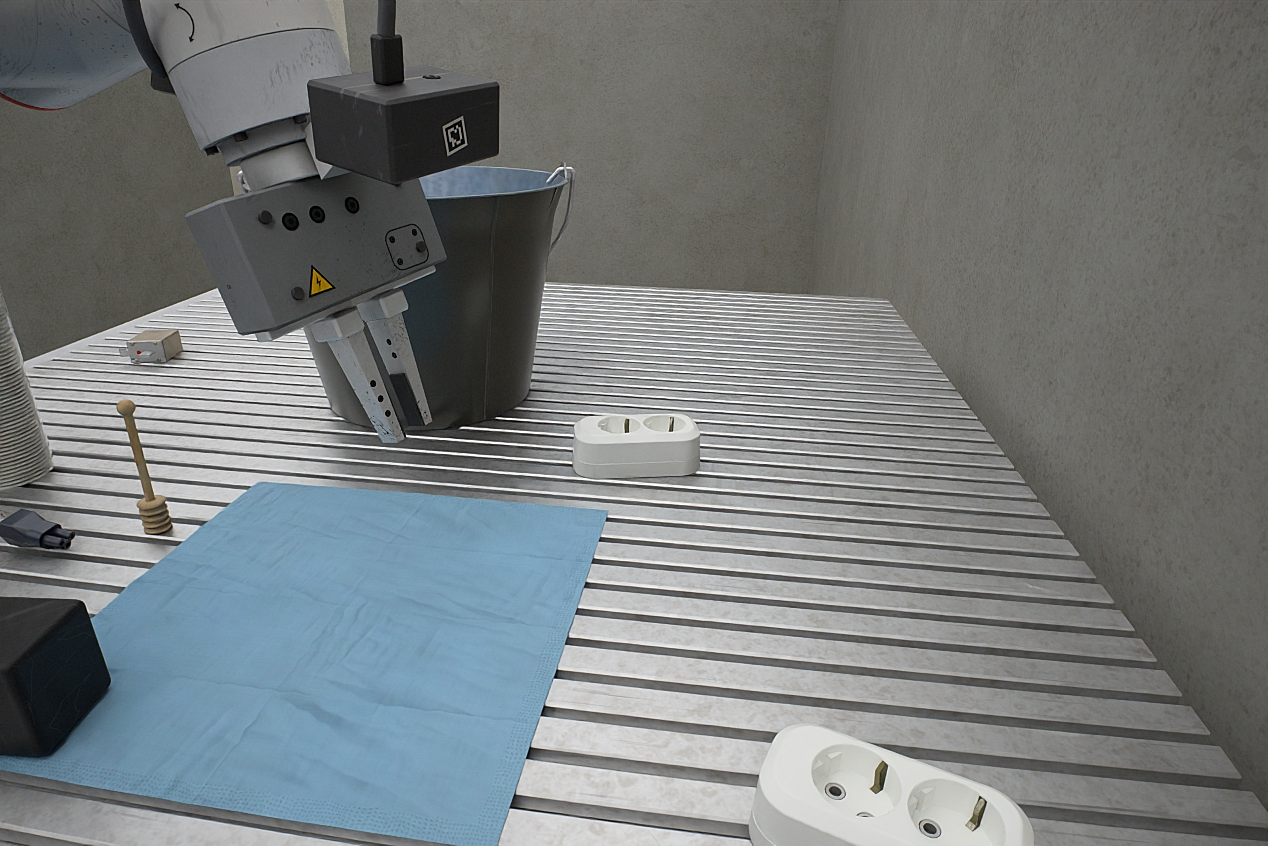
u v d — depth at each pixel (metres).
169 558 0.547
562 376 0.917
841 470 0.702
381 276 0.383
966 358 1.250
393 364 0.409
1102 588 0.530
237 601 0.499
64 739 0.390
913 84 1.784
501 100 3.812
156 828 0.345
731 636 0.479
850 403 0.850
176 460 0.694
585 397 0.855
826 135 3.580
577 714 0.423
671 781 0.376
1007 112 1.129
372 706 0.418
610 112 3.756
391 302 0.394
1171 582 0.640
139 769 0.374
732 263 3.959
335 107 0.288
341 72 0.344
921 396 0.880
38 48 0.330
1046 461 0.912
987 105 1.226
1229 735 0.550
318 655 0.455
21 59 0.327
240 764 0.379
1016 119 1.090
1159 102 0.709
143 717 0.406
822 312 1.218
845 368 0.961
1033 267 0.993
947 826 0.328
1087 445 0.811
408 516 0.608
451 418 0.764
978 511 0.634
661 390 0.879
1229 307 0.589
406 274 0.396
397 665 0.449
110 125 3.337
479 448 0.728
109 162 3.350
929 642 0.479
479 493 0.646
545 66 3.717
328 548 0.562
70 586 0.525
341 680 0.435
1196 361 0.628
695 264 3.990
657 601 0.512
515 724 0.408
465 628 0.480
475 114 0.315
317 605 0.496
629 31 3.598
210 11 0.306
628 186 3.885
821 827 0.314
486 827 0.350
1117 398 0.754
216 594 0.505
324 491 0.643
